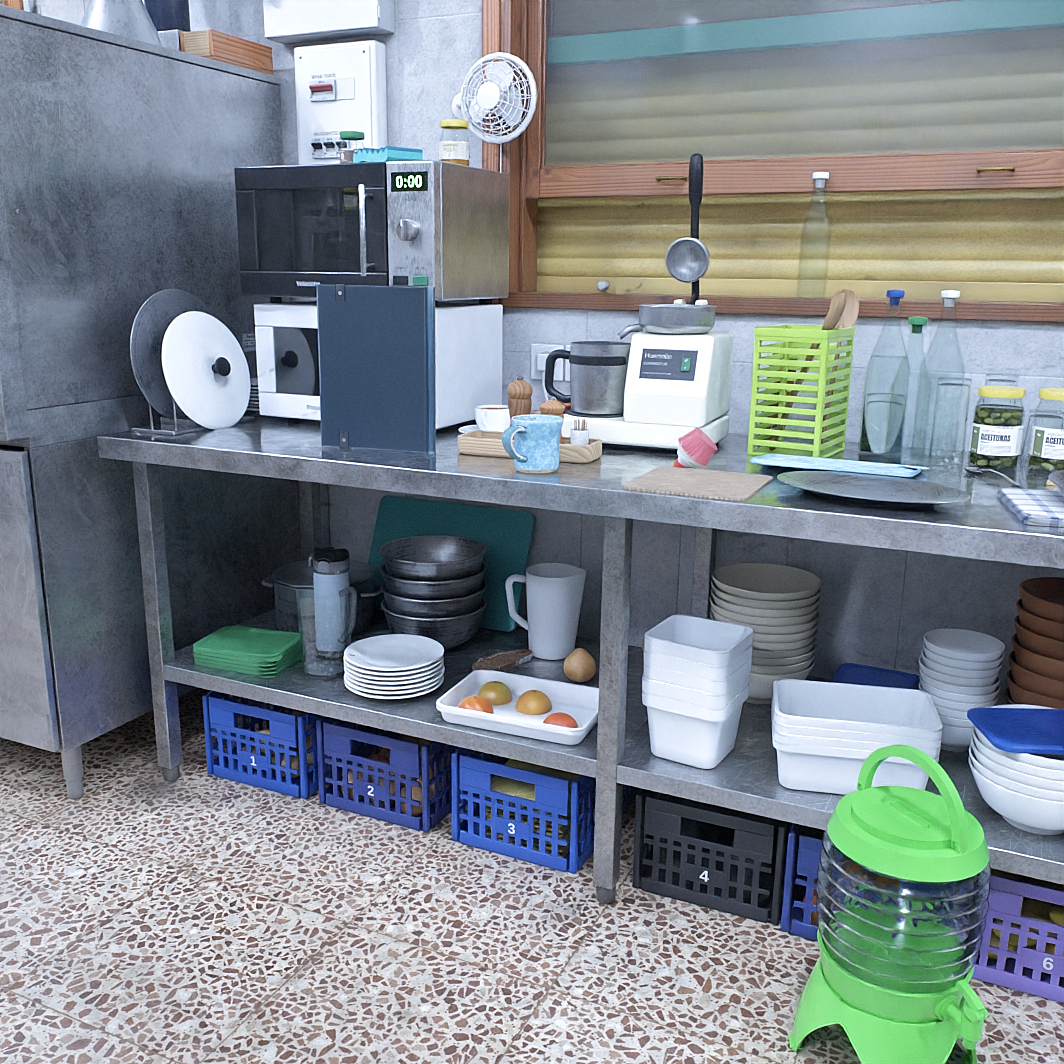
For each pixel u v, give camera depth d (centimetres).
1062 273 213.7
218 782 241.7
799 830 192.8
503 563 260.0
